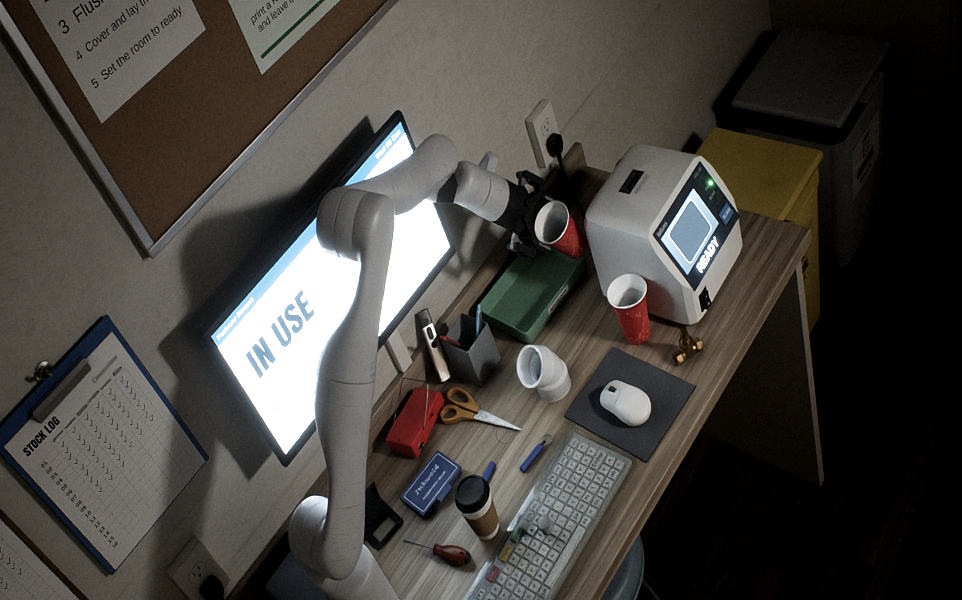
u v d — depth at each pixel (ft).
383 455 6.342
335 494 4.622
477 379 6.360
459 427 6.257
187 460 5.306
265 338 5.178
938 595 7.026
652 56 7.903
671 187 5.931
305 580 5.487
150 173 4.738
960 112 8.675
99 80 4.435
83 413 4.769
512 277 6.905
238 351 5.063
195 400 5.310
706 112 8.781
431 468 6.047
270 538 5.973
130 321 4.897
